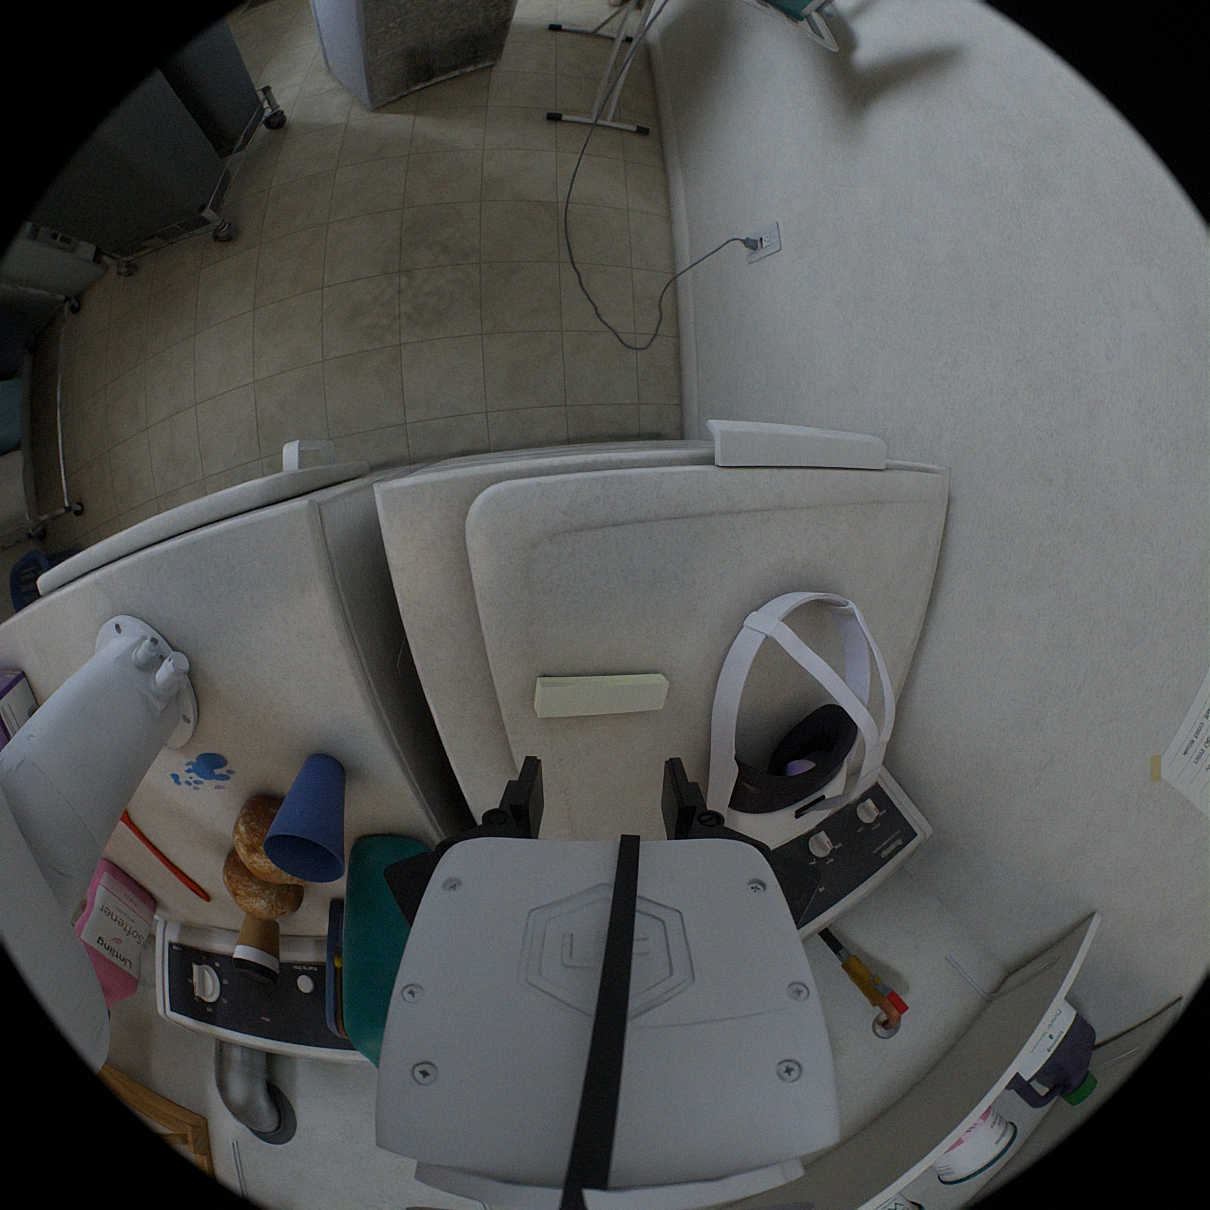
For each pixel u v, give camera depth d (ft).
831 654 1.310
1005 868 1.182
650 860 0.318
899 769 2.077
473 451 3.329
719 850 0.328
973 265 0.918
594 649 0.937
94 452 1.457
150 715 0.467
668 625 0.989
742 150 1.774
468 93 1.583
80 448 1.302
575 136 2.228
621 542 0.863
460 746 0.975
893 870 1.552
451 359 2.938
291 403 2.507
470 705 0.943
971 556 1.504
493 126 1.926
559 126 2.117
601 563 0.864
